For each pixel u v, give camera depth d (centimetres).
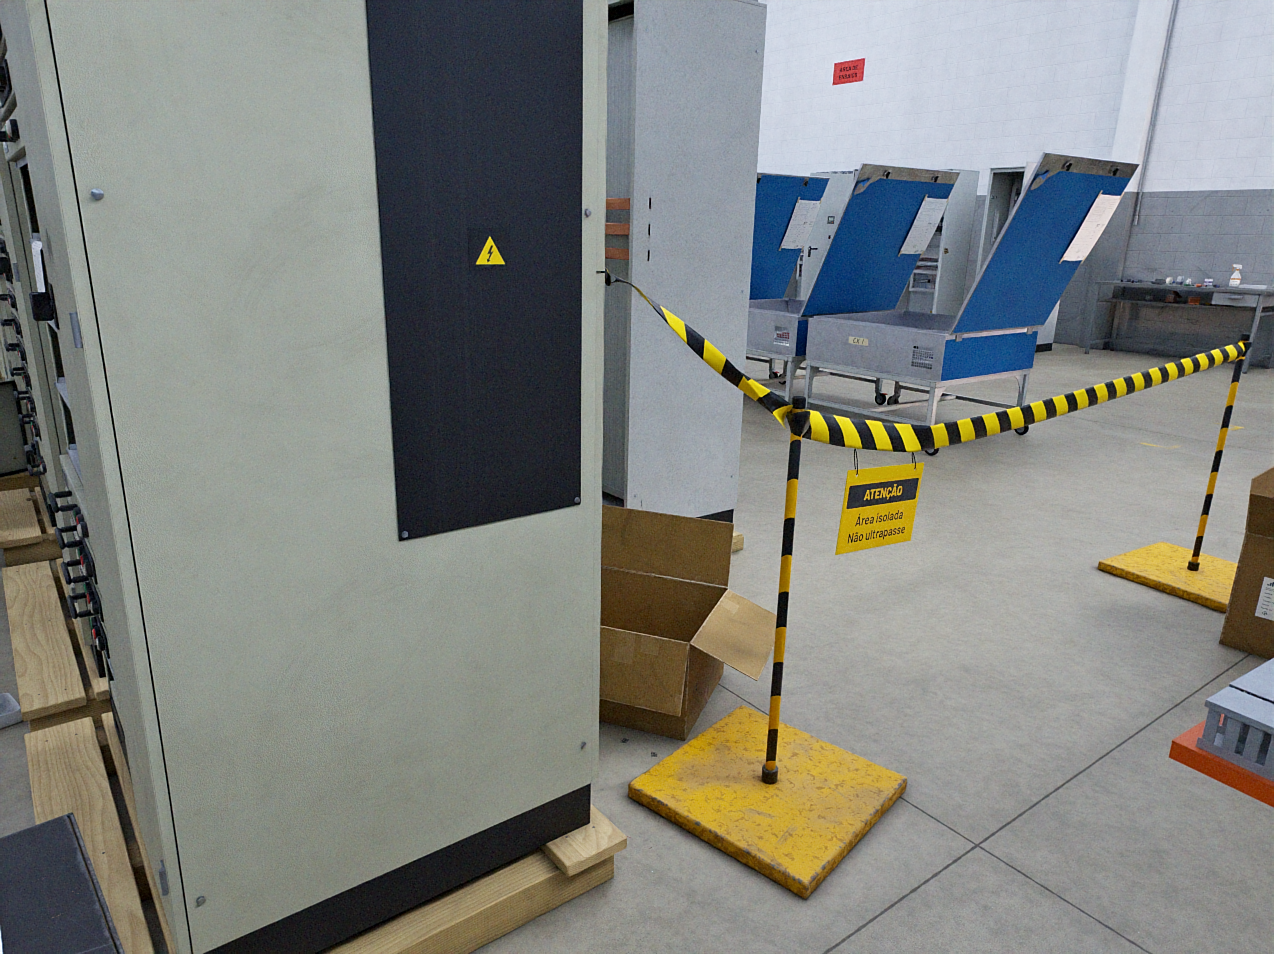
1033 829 203.6
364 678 142.8
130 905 159.7
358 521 135.5
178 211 110.7
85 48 101.2
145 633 121.7
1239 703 94.6
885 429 207.0
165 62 106.1
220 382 118.5
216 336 116.8
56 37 99.4
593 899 179.0
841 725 244.0
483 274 138.0
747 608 254.9
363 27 118.7
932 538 395.6
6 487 425.0
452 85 127.7
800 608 318.9
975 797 214.4
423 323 133.8
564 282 147.4
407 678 147.8
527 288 143.4
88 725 215.2
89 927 62.7
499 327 142.0
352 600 138.1
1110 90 1033.4
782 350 632.7
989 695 261.9
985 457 542.0
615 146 323.5
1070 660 284.9
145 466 115.5
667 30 292.8
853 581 344.7
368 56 120.0
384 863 154.2
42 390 213.5
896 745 235.2
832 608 319.5
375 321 129.5
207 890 135.3
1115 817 208.6
